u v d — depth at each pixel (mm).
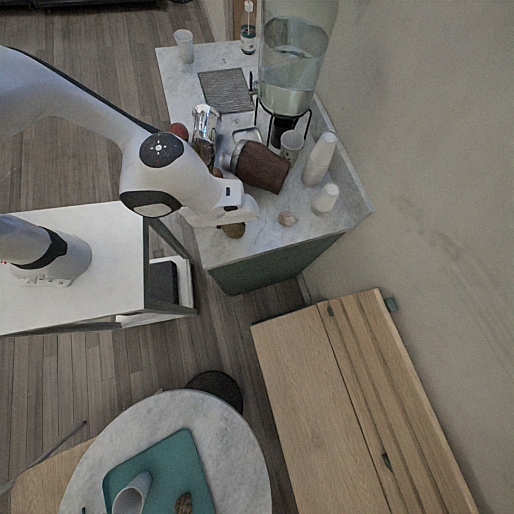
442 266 476
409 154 485
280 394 941
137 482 539
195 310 1366
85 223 734
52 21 2234
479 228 390
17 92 228
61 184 1657
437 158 430
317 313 1066
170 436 617
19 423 1181
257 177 623
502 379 416
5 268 666
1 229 461
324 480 858
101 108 329
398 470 757
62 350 1308
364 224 698
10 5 2257
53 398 1229
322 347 1017
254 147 606
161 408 642
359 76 567
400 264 593
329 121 707
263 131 799
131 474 585
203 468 606
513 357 389
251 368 1364
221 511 580
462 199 405
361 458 892
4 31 2128
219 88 855
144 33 2297
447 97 387
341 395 960
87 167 1723
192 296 1350
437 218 460
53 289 659
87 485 574
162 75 847
